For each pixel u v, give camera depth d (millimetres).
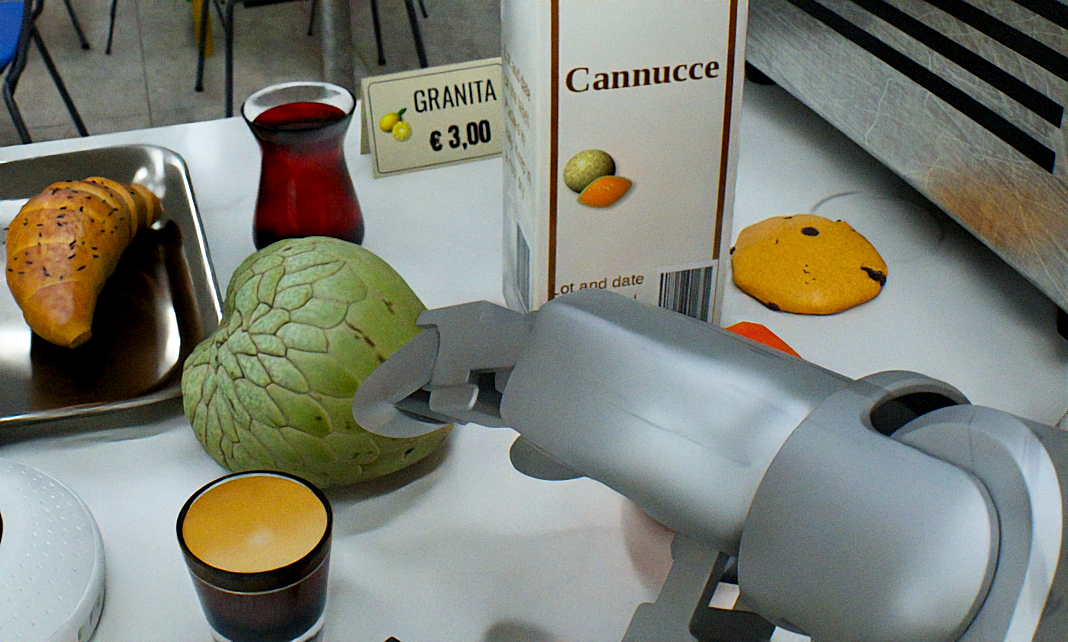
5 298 608
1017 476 151
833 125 653
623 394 229
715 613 216
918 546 154
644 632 224
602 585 397
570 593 395
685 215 497
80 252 572
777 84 789
